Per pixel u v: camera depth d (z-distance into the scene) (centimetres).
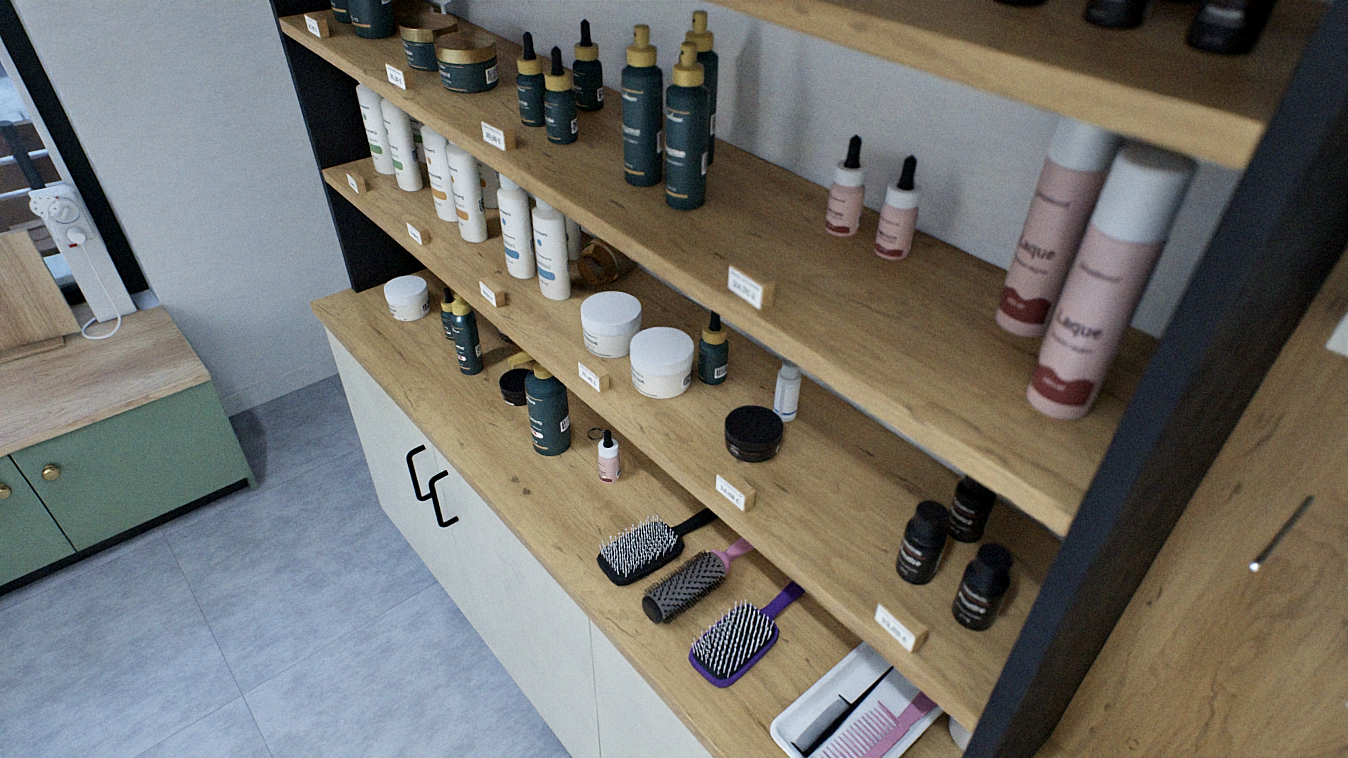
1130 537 64.5
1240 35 47.4
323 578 212.8
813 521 94.2
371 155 168.6
